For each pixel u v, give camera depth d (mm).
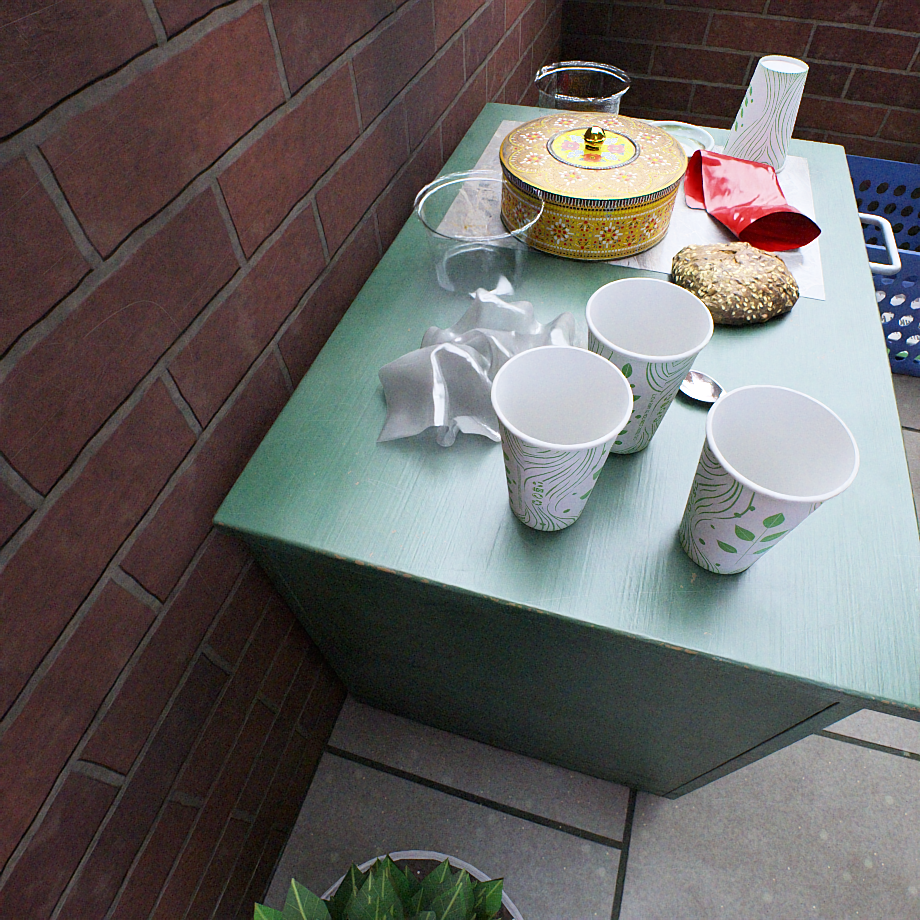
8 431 285
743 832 774
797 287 525
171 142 343
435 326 532
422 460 441
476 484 427
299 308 531
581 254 579
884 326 1196
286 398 544
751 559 358
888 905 714
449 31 716
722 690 420
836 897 723
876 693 330
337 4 472
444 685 636
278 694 668
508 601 373
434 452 446
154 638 432
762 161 672
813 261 579
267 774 684
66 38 264
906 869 736
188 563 454
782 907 720
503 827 788
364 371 500
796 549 388
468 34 782
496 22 887
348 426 463
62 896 385
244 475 437
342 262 590
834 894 725
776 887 734
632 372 360
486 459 440
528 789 816
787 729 448
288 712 707
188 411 416
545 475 337
